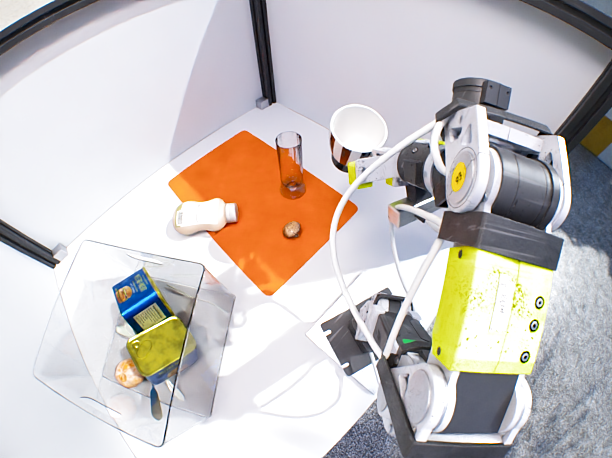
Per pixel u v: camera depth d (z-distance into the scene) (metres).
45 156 0.425
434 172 0.218
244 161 0.753
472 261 0.123
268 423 0.402
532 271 0.113
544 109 0.315
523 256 0.113
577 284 1.207
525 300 0.112
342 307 0.517
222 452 0.366
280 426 0.400
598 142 1.890
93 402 0.367
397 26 0.419
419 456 0.106
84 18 0.318
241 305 0.531
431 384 0.118
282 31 0.640
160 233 0.627
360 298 0.526
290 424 0.402
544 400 0.872
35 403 0.237
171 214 0.659
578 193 1.657
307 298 0.540
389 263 0.579
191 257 0.591
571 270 1.266
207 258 0.590
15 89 0.289
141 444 0.356
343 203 0.245
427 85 0.474
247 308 0.528
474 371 0.112
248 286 0.554
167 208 0.671
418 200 0.285
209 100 0.740
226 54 0.665
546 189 0.110
